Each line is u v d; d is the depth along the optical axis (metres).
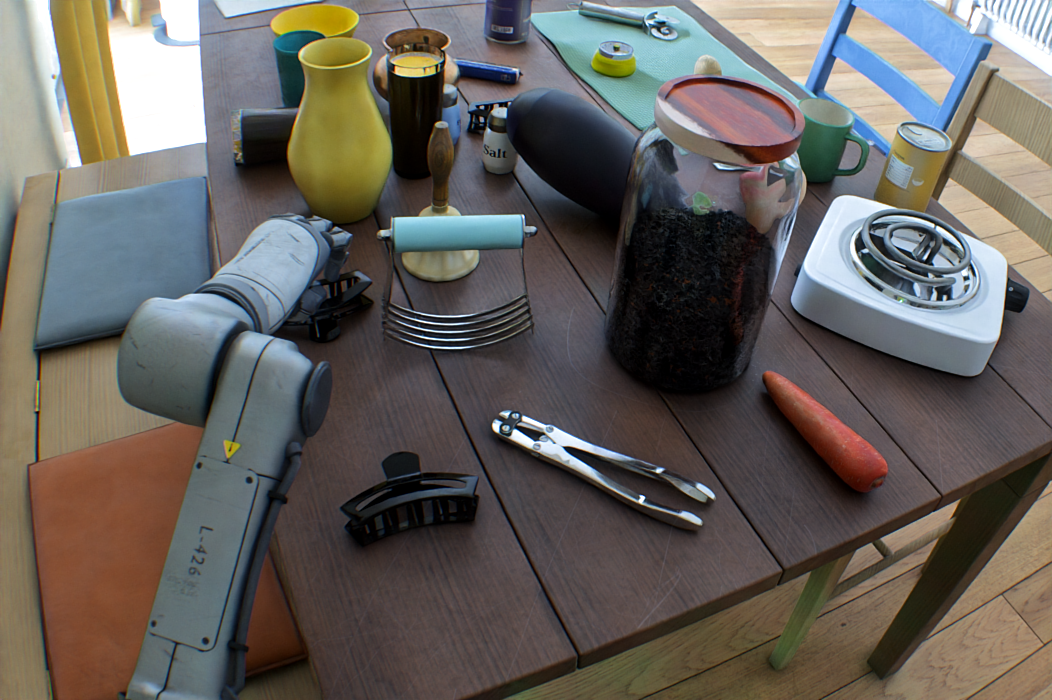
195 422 0.469
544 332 0.811
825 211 1.089
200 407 0.460
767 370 0.838
